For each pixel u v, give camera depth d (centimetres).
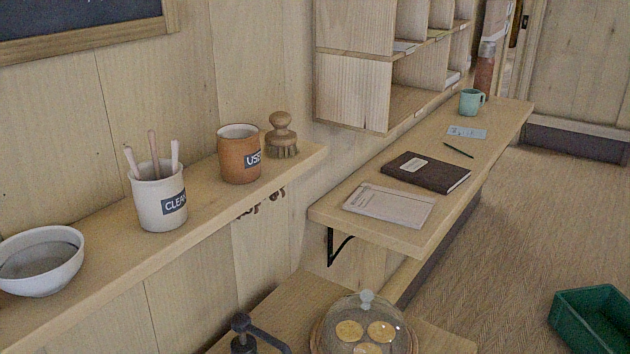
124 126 71.8
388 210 121.4
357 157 143.7
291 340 96.1
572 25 345.2
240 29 87.4
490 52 191.3
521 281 240.4
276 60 98.7
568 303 211.1
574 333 196.5
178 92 79.0
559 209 302.4
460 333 209.6
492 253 261.7
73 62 62.4
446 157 152.3
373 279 184.5
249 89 93.9
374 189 131.1
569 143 375.3
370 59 101.2
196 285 95.7
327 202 127.6
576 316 193.9
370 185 133.4
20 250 57.6
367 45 100.1
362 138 143.2
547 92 373.0
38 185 62.7
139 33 67.9
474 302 227.2
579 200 312.3
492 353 199.3
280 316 102.1
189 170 83.1
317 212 123.6
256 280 114.0
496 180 338.5
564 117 372.9
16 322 50.6
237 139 74.3
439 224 117.6
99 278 57.2
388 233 114.3
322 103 112.7
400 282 198.8
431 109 190.5
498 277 243.5
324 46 106.3
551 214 297.1
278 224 115.8
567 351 199.4
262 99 98.1
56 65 60.6
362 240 164.3
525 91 373.6
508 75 585.6
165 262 63.2
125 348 83.5
